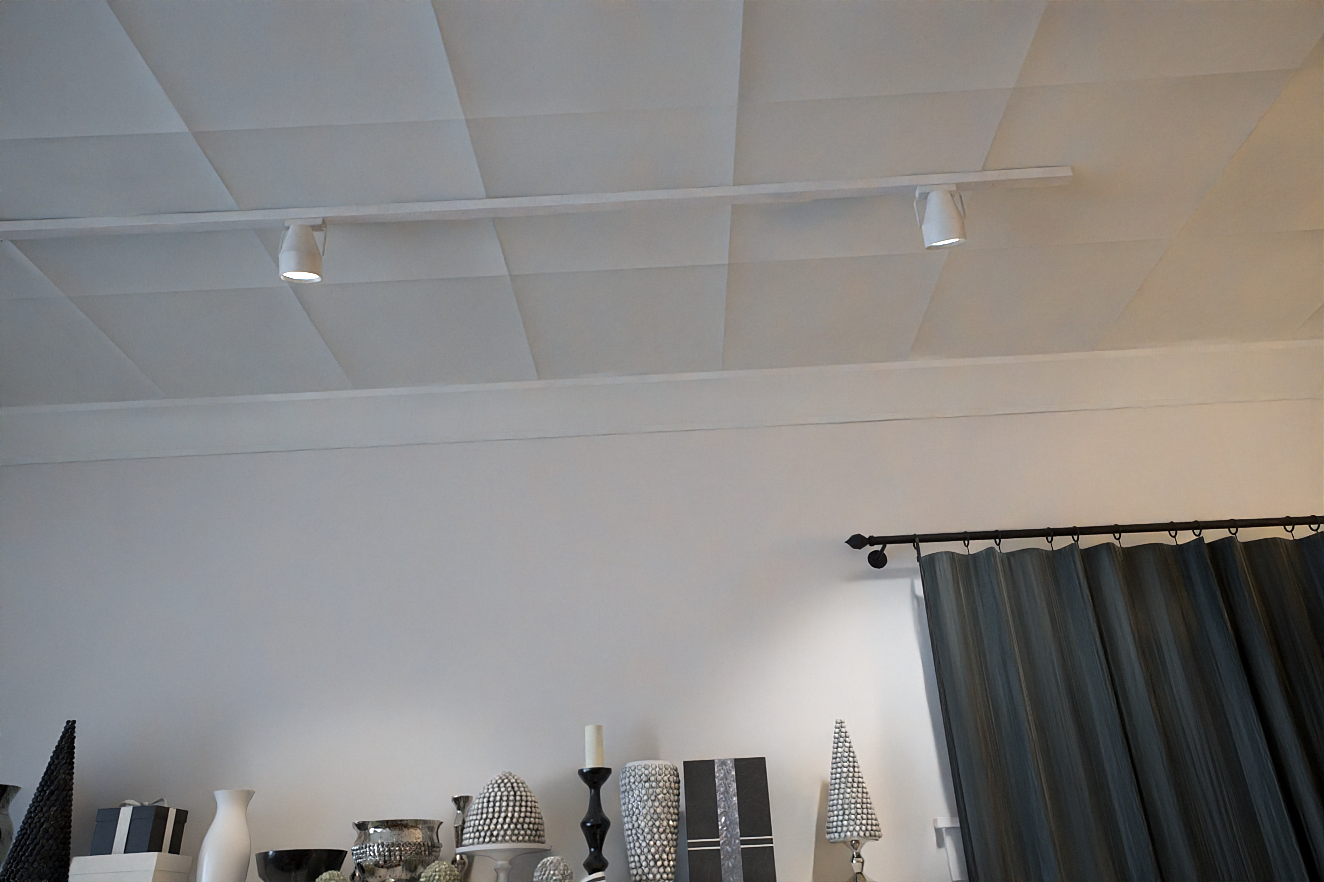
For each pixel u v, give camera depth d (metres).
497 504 3.020
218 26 1.853
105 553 2.990
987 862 2.394
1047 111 2.132
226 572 2.949
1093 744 2.541
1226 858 2.411
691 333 2.867
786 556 2.914
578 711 2.730
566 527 2.979
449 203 2.296
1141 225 2.513
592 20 1.858
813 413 3.100
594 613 2.854
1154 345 3.041
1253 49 2.014
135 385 3.014
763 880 2.326
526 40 1.908
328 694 2.774
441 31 1.870
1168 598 2.670
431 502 3.031
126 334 2.767
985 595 2.698
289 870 2.345
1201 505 2.946
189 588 2.930
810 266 2.607
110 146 2.119
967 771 2.491
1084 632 2.636
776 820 2.587
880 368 3.060
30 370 2.912
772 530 2.953
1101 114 2.146
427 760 2.684
